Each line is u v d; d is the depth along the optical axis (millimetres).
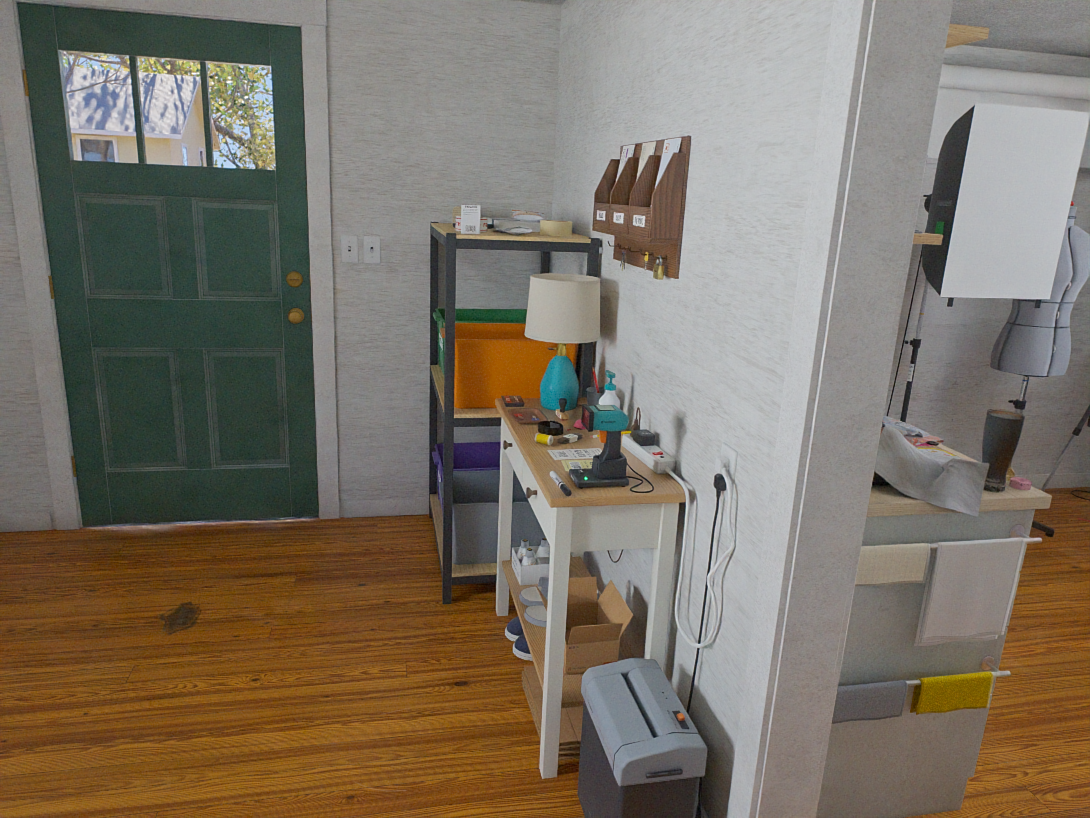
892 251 1278
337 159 3099
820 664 1485
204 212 3054
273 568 3020
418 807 1893
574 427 2309
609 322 2520
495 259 3336
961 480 1691
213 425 3288
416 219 3224
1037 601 3042
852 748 1832
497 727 2187
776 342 1462
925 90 1214
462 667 2453
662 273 1971
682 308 1912
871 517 1661
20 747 2028
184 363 3190
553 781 1997
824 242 1270
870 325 1308
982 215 2906
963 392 4020
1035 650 2699
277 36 2938
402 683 2361
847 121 1207
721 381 1699
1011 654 2668
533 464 1985
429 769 2018
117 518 3305
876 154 1226
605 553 2598
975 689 1784
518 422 2316
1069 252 3344
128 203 2991
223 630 2592
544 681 1958
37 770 1953
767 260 1491
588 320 2368
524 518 2847
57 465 3179
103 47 2833
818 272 1288
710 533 1766
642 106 2181
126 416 3202
